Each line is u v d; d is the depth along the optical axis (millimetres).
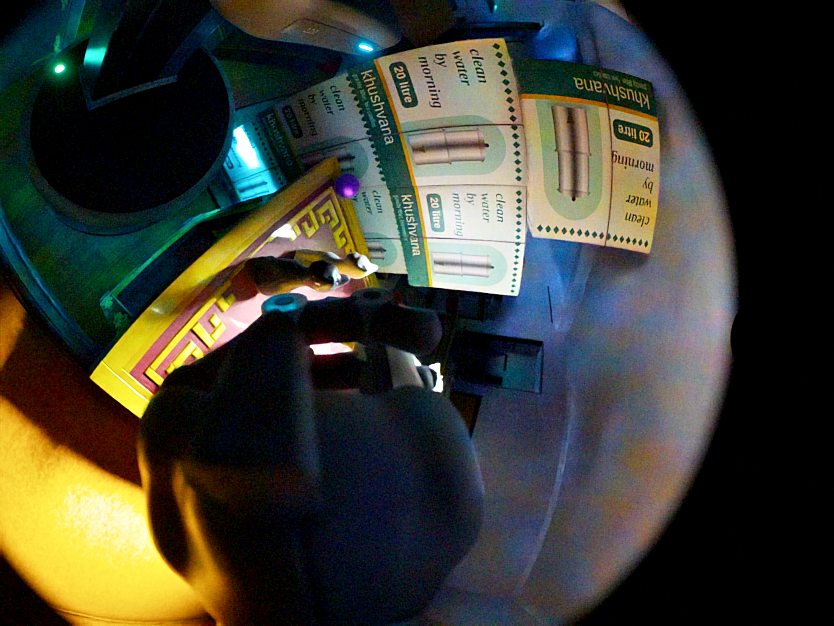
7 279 163
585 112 169
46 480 145
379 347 126
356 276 311
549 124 226
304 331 115
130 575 195
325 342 119
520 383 5641
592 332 2324
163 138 443
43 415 176
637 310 1175
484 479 2570
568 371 2983
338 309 115
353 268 307
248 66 815
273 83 947
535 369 5669
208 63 464
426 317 99
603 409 1502
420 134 412
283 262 282
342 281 267
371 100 405
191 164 518
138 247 648
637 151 128
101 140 324
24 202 307
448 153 410
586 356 2404
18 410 139
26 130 165
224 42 577
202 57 443
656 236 804
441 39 1924
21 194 292
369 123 446
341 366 126
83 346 413
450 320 1970
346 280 269
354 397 58
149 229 670
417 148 436
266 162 686
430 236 569
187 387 63
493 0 933
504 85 254
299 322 115
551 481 1961
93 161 324
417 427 56
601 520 586
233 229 282
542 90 199
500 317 4540
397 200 554
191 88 456
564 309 3304
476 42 223
